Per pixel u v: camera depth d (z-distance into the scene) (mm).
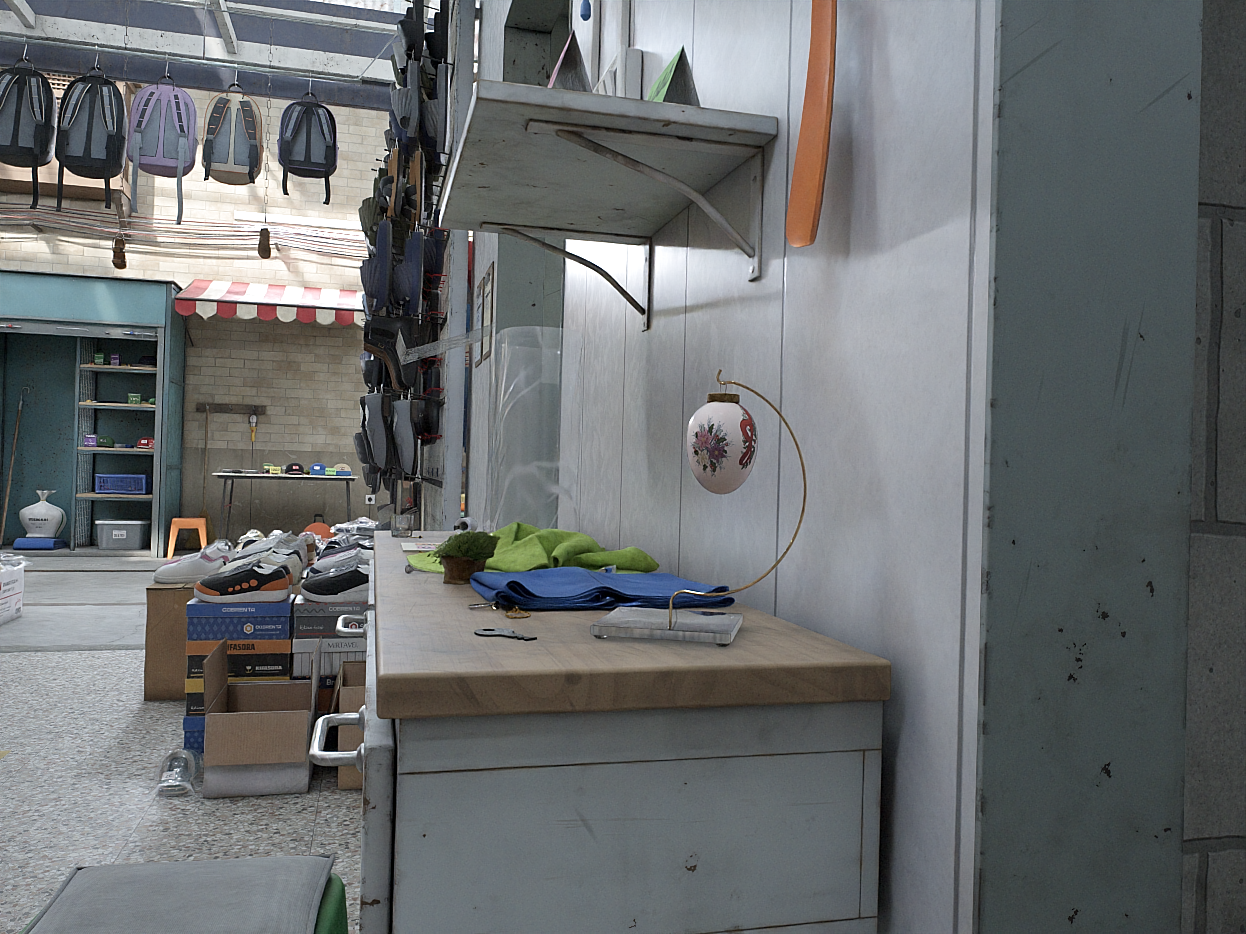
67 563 7569
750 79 852
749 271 833
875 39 637
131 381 8740
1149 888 524
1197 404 637
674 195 969
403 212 3588
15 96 4495
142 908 932
